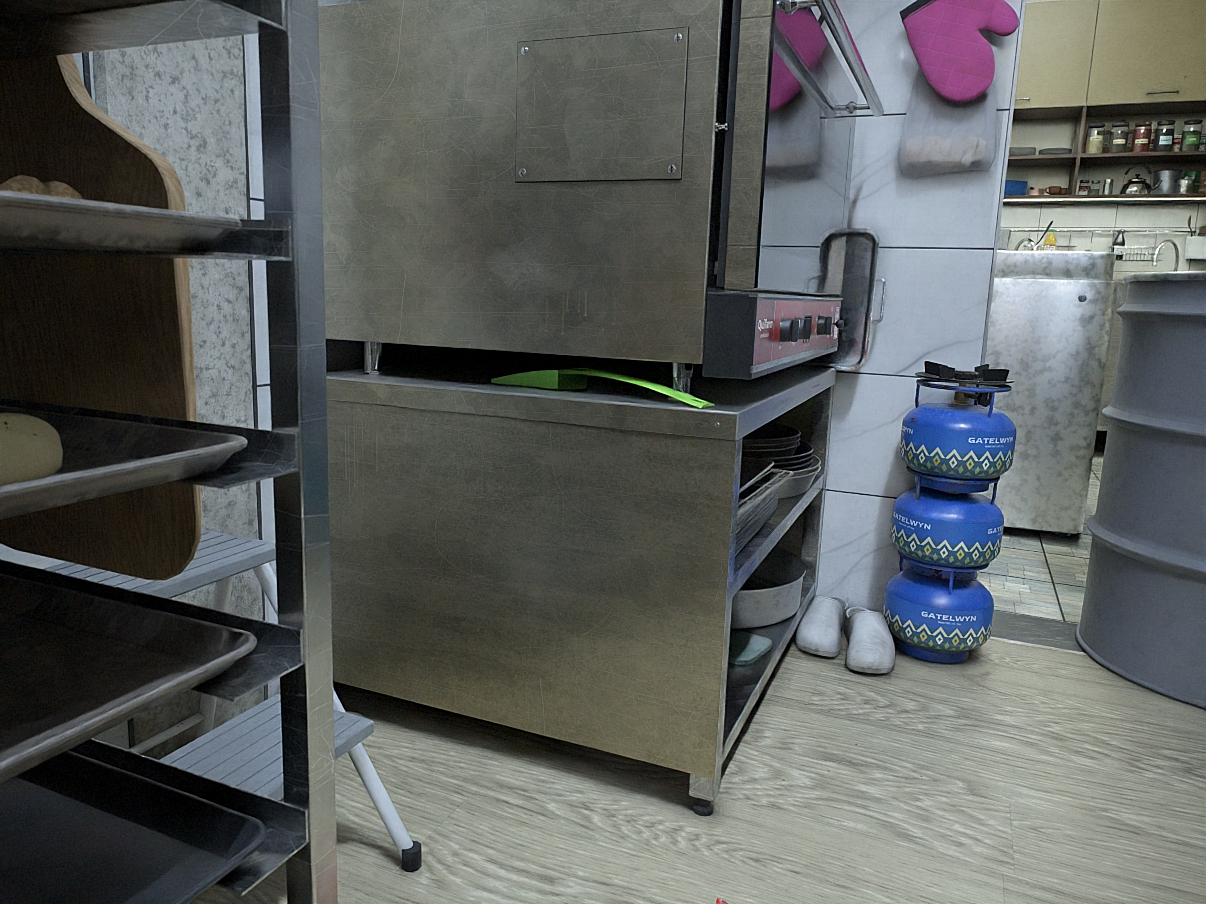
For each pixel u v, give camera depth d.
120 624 0.579
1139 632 1.825
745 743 1.534
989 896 1.159
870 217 2.026
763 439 1.799
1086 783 1.443
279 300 0.517
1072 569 2.625
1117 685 1.825
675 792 1.374
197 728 1.293
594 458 1.288
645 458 1.256
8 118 0.641
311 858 0.578
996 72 1.879
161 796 0.592
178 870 0.540
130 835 0.573
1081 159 4.843
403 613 1.477
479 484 1.376
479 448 1.366
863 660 1.816
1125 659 1.859
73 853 0.553
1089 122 4.983
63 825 0.580
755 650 1.667
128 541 0.675
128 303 0.626
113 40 0.518
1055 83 4.745
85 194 0.623
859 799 1.374
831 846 1.253
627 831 1.271
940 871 1.206
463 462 1.382
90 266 0.635
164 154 1.194
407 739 1.507
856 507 2.140
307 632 0.550
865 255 2.032
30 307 0.670
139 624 0.575
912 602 1.881
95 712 0.478
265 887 1.127
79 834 0.572
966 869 1.213
